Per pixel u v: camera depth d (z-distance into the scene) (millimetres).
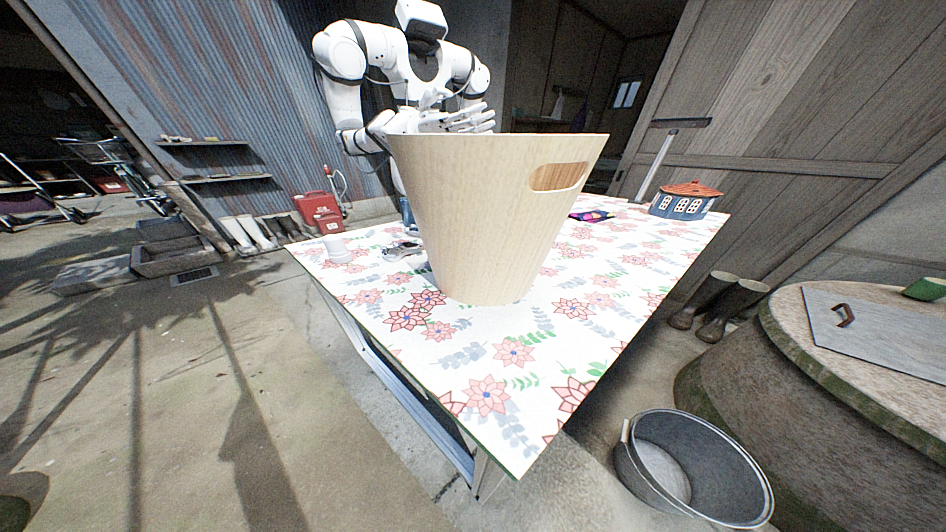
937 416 428
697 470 734
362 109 2406
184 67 1602
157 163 1855
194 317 1412
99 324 1357
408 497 717
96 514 683
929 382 487
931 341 578
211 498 713
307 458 802
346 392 1007
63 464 785
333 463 790
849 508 527
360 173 2701
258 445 835
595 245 635
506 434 235
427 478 757
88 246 2282
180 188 1789
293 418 914
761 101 962
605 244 641
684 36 993
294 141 2175
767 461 645
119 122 1656
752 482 599
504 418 248
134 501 707
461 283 371
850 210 959
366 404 963
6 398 978
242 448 827
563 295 437
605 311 398
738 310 1235
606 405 963
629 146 1296
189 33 1549
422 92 782
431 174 244
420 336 348
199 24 1562
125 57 1452
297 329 1329
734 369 752
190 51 1591
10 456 804
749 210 1143
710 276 1268
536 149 211
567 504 705
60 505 699
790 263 1142
